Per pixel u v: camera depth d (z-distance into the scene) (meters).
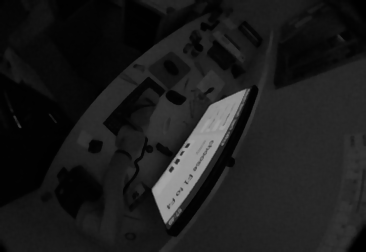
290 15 0.676
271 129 0.424
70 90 1.131
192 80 0.789
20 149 0.230
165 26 0.825
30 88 0.536
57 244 0.230
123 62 0.923
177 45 0.793
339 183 0.093
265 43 0.917
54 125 0.650
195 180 0.318
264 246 0.158
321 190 0.133
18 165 0.227
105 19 1.348
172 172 0.474
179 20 0.914
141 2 0.641
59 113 0.930
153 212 0.603
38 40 0.917
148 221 0.584
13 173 0.192
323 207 0.102
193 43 0.813
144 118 0.384
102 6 1.342
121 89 0.640
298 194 0.188
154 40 0.967
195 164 0.379
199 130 0.549
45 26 0.949
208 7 0.966
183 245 0.346
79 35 0.594
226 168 0.485
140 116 0.381
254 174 0.367
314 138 0.227
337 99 0.176
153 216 0.598
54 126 0.649
